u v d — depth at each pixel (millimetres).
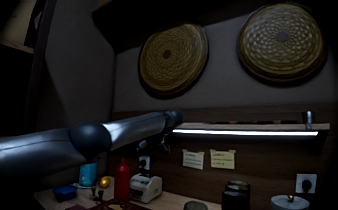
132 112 1201
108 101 1334
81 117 1124
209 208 762
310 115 558
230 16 898
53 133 289
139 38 1279
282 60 700
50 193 827
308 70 650
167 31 1080
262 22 758
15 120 774
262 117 745
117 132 402
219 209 749
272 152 705
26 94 519
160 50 1093
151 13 1177
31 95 523
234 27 881
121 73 1348
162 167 1012
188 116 953
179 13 1096
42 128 897
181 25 1025
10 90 722
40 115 891
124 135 408
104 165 1273
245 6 854
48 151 257
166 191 978
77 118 1097
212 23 956
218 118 859
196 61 946
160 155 1029
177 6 1095
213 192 828
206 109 899
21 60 572
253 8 829
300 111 659
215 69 919
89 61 1190
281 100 725
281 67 704
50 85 946
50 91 945
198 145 902
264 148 725
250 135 766
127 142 426
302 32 655
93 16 1217
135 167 1129
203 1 1003
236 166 784
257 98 785
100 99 1268
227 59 887
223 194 601
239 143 789
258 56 761
